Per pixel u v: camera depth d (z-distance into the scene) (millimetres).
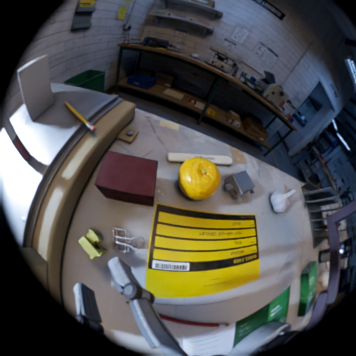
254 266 139
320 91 2003
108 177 104
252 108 2142
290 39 907
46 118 77
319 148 5647
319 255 185
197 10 866
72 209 79
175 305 65
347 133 3258
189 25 1096
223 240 160
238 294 95
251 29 1014
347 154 3520
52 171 64
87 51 499
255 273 129
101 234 93
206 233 159
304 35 704
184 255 125
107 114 162
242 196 235
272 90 1253
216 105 2020
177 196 180
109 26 497
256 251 162
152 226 135
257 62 1447
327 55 719
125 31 794
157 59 1570
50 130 79
